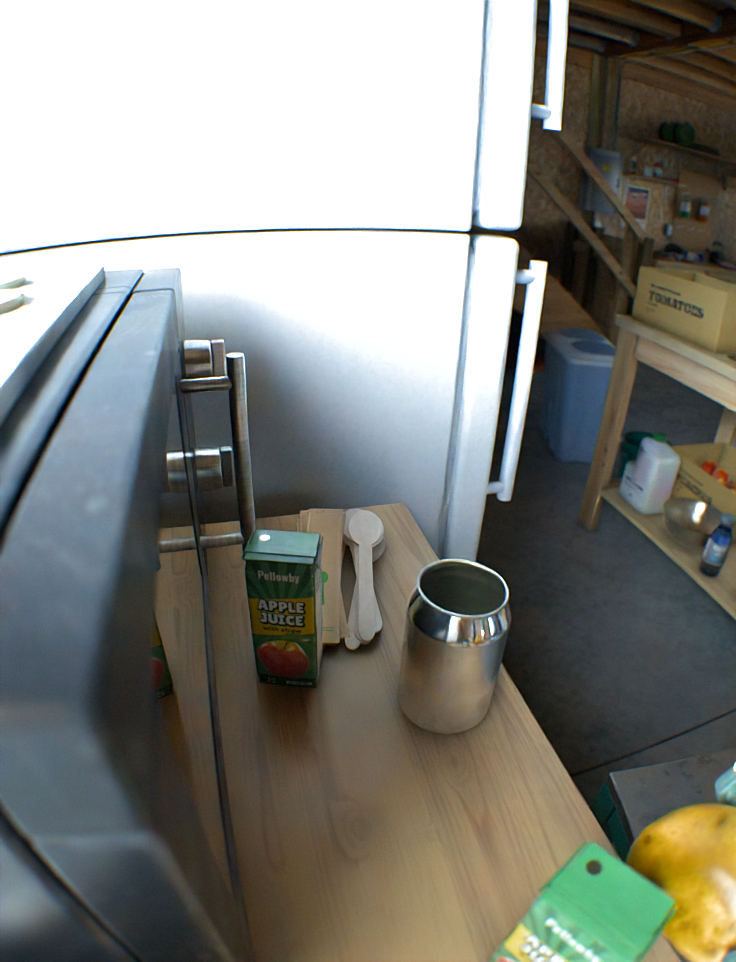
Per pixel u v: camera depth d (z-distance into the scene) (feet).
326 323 1.948
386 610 1.609
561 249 15.357
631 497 6.666
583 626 5.756
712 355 5.032
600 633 5.658
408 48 1.543
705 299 5.108
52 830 0.296
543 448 9.545
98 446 0.508
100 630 0.307
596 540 7.169
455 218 1.874
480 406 2.272
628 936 0.511
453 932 0.830
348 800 1.082
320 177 1.699
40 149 1.415
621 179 14.343
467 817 1.049
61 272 1.240
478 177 1.855
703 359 5.066
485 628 1.073
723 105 14.046
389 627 1.549
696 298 5.219
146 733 0.367
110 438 0.524
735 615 4.930
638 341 6.055
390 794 1.098
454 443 2.373
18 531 0.383
